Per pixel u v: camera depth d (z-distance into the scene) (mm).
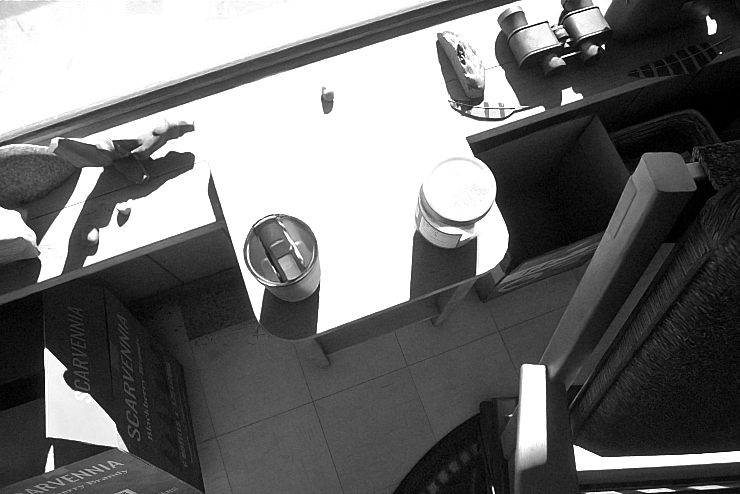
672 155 463
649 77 879
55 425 750
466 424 1262
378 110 834
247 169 806
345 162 809
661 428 647
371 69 884
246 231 778
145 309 1334
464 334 1326
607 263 537
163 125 810
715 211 431
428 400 1281
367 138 821
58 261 790
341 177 802
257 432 1260
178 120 813
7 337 953
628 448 703
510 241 1389
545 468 675
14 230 735
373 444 1253
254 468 1237
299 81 877
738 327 465
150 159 838
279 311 745
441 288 755
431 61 888
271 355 1311
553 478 670
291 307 747
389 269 762
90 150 771
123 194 821
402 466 1239
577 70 884
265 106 864
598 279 559
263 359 1308
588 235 1280
